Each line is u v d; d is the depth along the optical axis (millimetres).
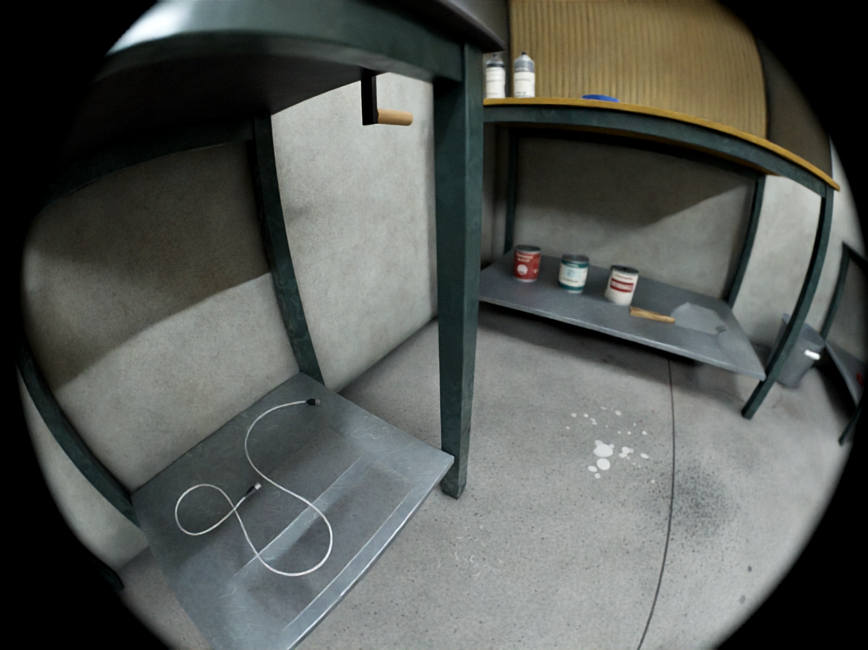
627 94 928
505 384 947
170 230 397
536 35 976
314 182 647
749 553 318
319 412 612
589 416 806
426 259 1160
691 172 968
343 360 907
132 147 253
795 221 712
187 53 74
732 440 629
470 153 277
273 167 492
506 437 763
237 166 473
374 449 534
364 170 768
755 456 551
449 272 349
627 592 370
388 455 523
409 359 1070
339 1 109
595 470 646
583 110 638
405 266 1057
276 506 409
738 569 300
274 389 701
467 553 498
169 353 445
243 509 392
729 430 664
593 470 647
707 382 869
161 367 432
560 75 1035
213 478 434
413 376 990
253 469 469
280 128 519
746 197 849
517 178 1447
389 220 919
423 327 1255
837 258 567
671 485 564
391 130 799
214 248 487
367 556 355
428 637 345
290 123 534
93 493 264
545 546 497
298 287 699
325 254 745
